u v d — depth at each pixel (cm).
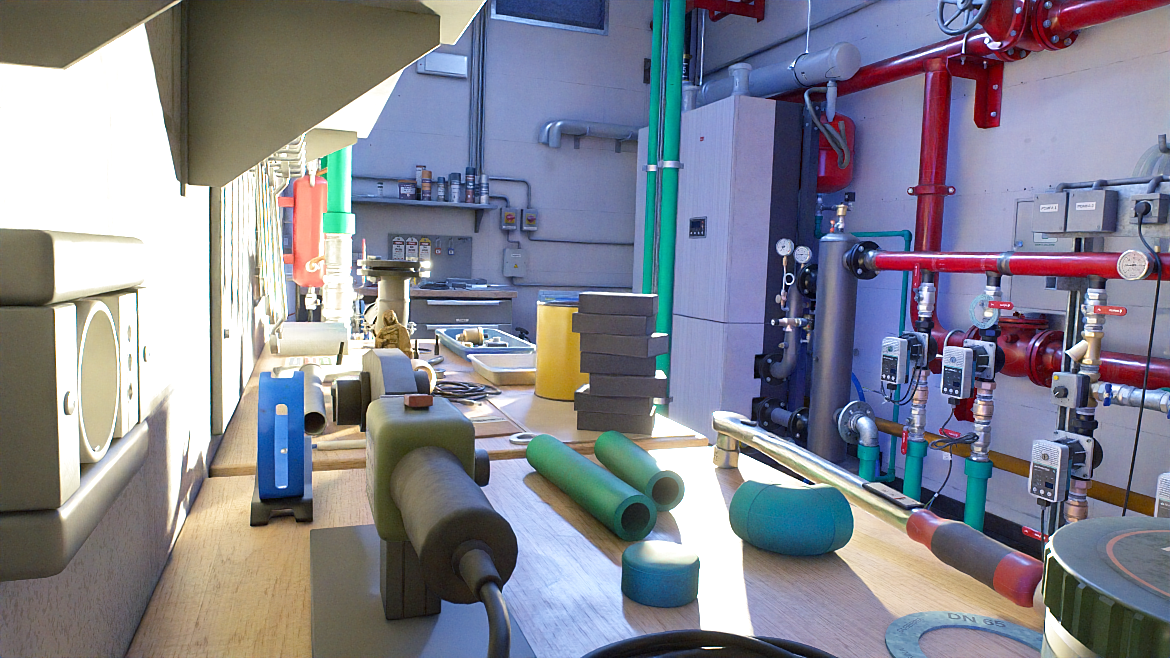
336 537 58.1
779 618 48.5
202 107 61.2
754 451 374.9
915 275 274.4
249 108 62.4
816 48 434.0
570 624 46.8
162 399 52.9
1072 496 220.2
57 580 30.2
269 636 43.8
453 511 29.7
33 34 21.0
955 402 248.5
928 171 330.9
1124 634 17.9
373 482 40.9
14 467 16.6
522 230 520.6
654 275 309.8
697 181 392.0
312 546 56.1
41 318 16.5
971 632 47.3
